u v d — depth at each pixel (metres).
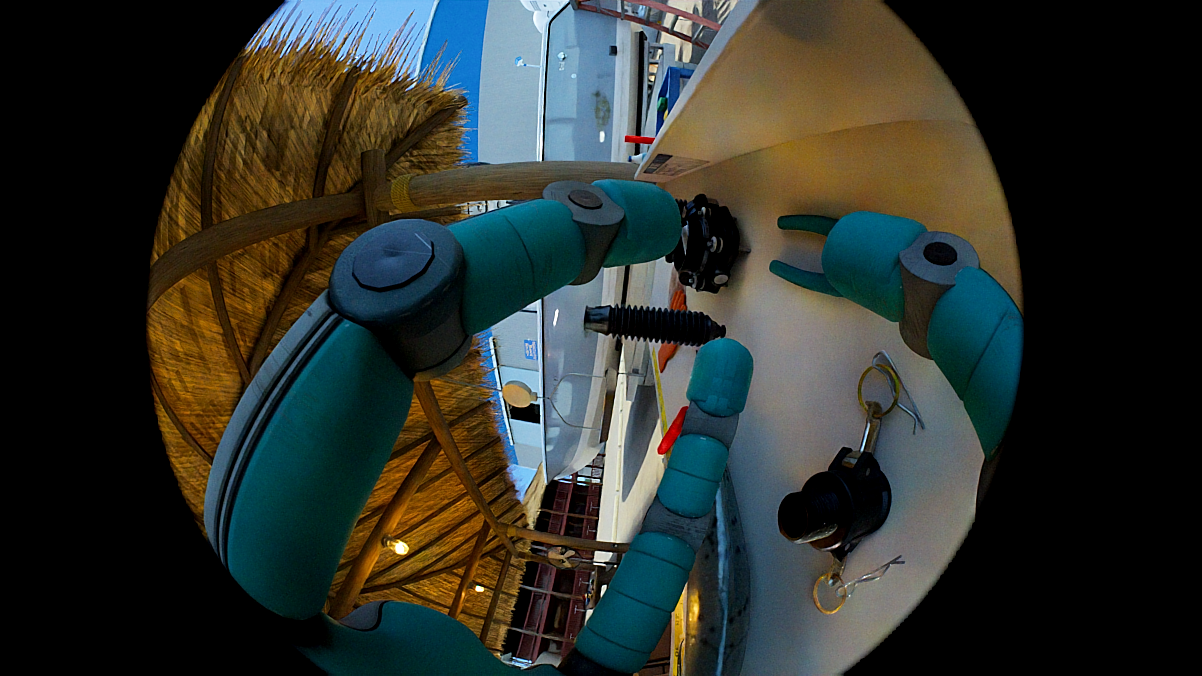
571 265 0.051
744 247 0.248
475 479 3.140
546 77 2.213
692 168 0.419
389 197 1.066
